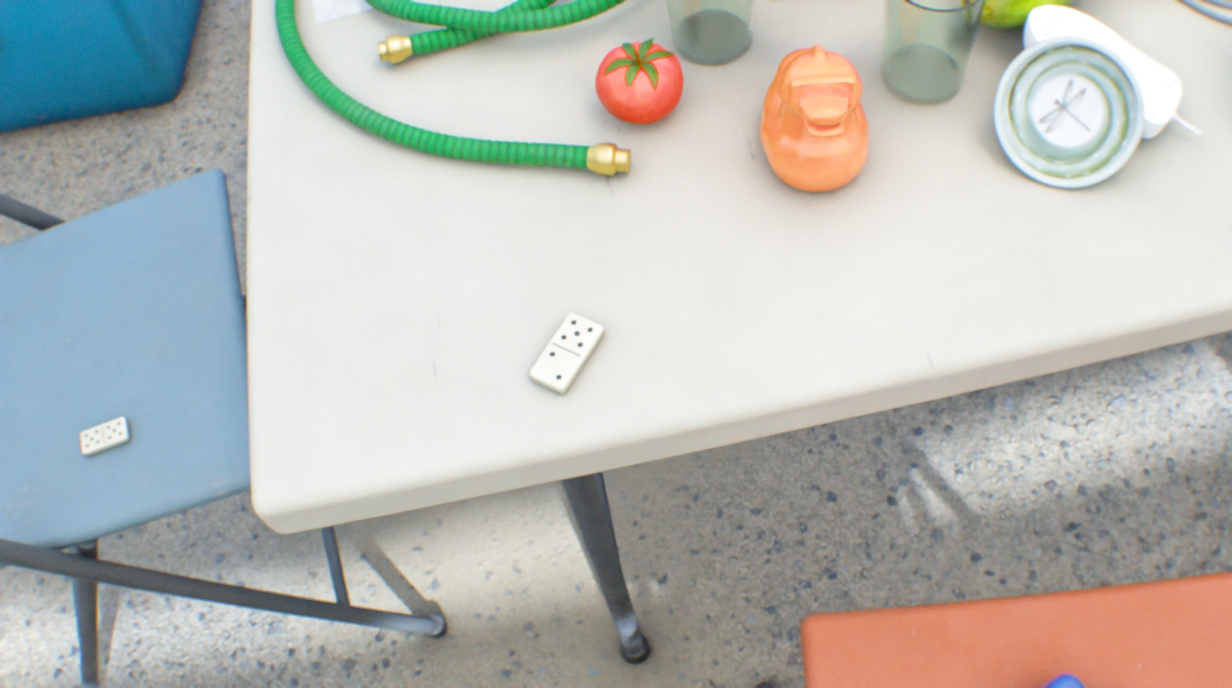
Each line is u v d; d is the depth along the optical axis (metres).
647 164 0.727
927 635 0.832
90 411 1.004
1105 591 0.834
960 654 0.822
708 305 0.670
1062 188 0.688
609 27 0.792
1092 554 1.316
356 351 0.678
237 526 1.446
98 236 1.109
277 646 1.360
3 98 1.790
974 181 0.697
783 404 0.638
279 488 0.637
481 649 1.337
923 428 1.423
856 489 1.392
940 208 0.689
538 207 0.718
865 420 1.437
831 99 0.639
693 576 1.358
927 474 1.392
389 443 0.645
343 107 0.760
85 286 1.078
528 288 0.688
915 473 1.394
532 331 0.673
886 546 1.351
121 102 1.833
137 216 1.116
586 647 1.326
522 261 0.699
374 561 1.405
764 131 0.699
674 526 1.392
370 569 1.401
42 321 1.062
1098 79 0.673
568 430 0.638
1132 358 1.440
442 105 0.771
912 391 0.651
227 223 1.102
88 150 1.820
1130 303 0.643
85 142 1.830
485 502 1.432
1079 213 0.678
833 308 0.661
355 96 0.784
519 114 0.759
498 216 0.718
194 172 1.763
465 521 1.421
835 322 0.656
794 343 0.652
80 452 0.983
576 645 1.329
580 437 0.637
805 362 0.645
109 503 0.954
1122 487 1.354
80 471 0.973
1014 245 0.671
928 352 0.641
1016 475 1.378
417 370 0.667
